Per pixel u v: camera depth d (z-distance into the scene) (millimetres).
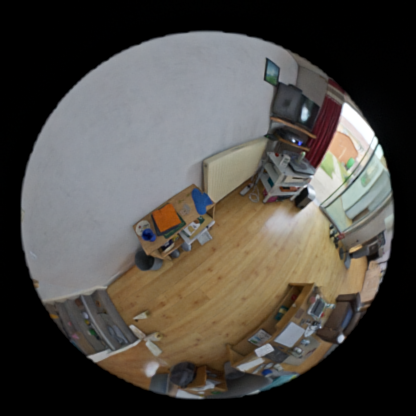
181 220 765
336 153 3249
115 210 554
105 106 155
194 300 998
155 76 168
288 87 372
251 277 1105
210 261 1205
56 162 115
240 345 615
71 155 173
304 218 1439
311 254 1163
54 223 205
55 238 225
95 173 328
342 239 1157
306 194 1275
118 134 297
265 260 1188
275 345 376
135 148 409
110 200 487
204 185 1010
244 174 1329
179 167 704
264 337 622
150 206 769
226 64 203
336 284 814
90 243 505
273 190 1281
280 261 1168
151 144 453
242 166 1120
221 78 301
